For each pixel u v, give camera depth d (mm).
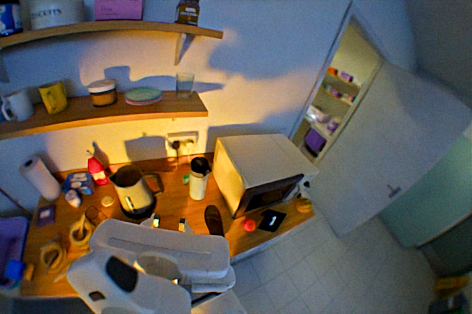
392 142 1126
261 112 902
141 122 619
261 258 1372
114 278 75
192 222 650
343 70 1982
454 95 1098
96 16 229
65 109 323
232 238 642
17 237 397
